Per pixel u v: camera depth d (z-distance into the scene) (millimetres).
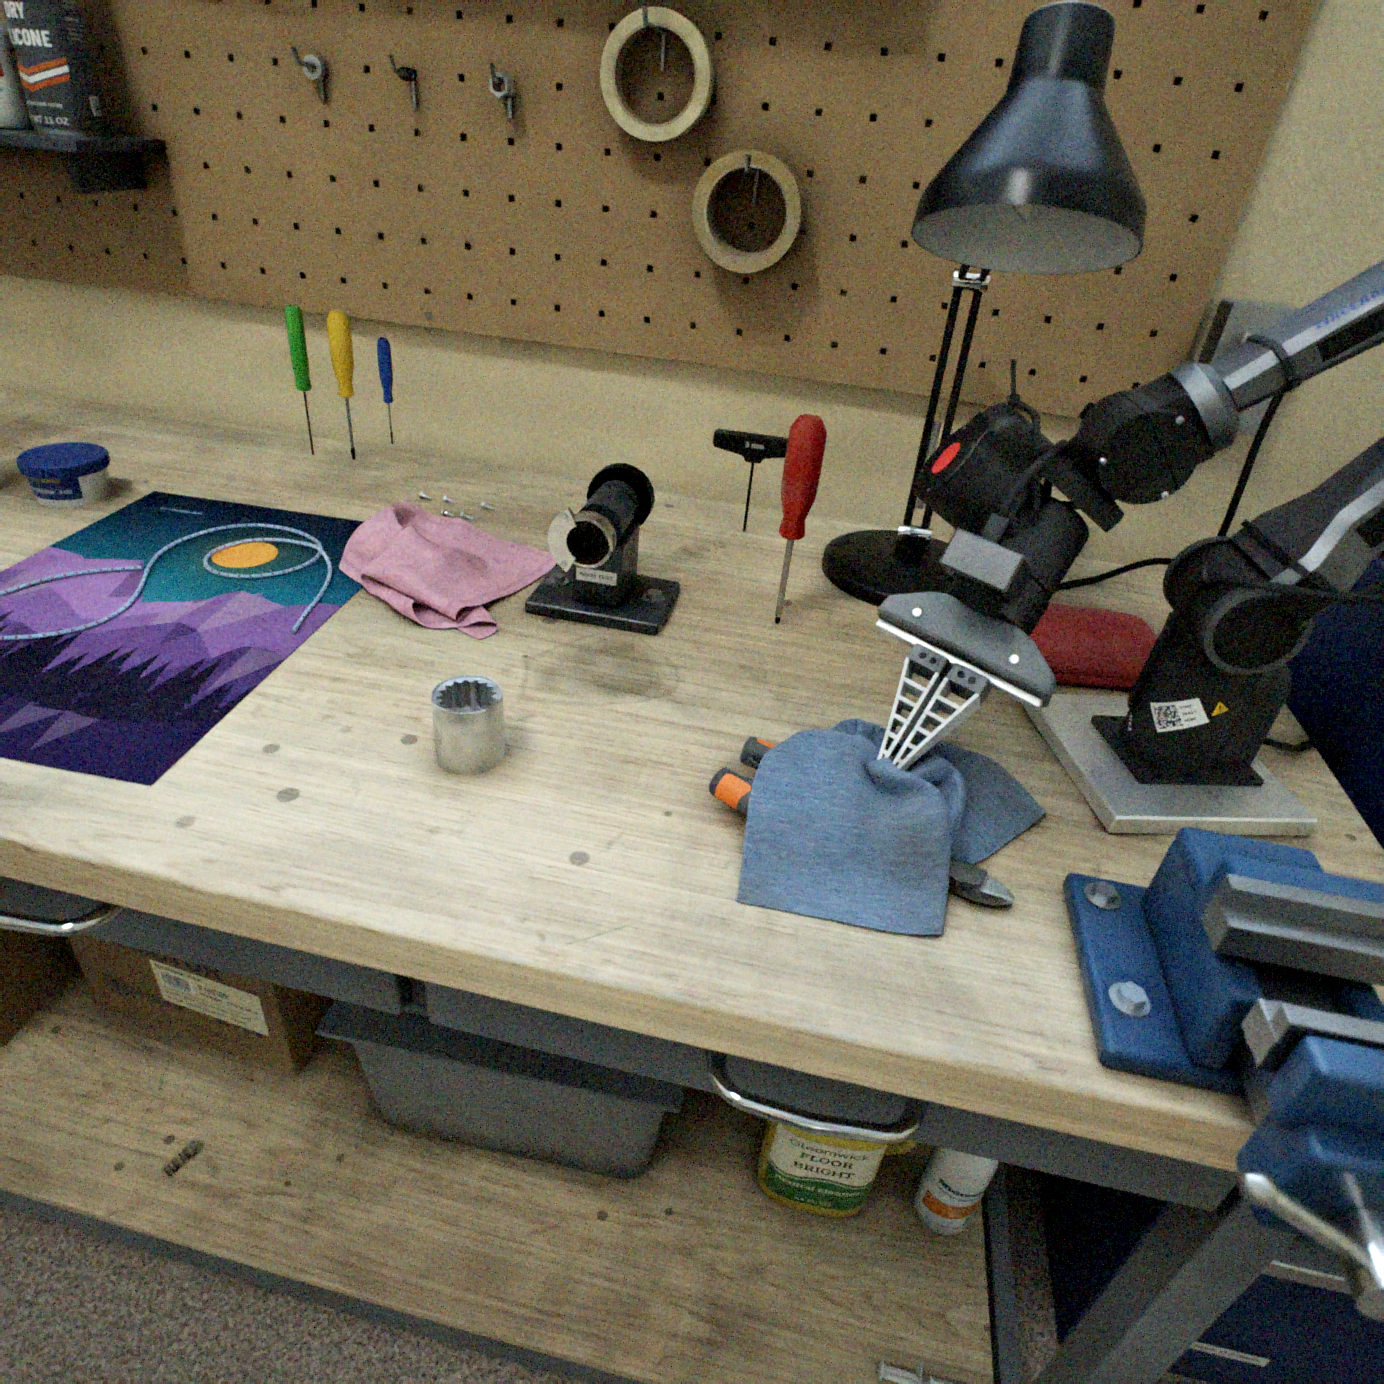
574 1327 884
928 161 822
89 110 887
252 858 503
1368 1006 396
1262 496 934
